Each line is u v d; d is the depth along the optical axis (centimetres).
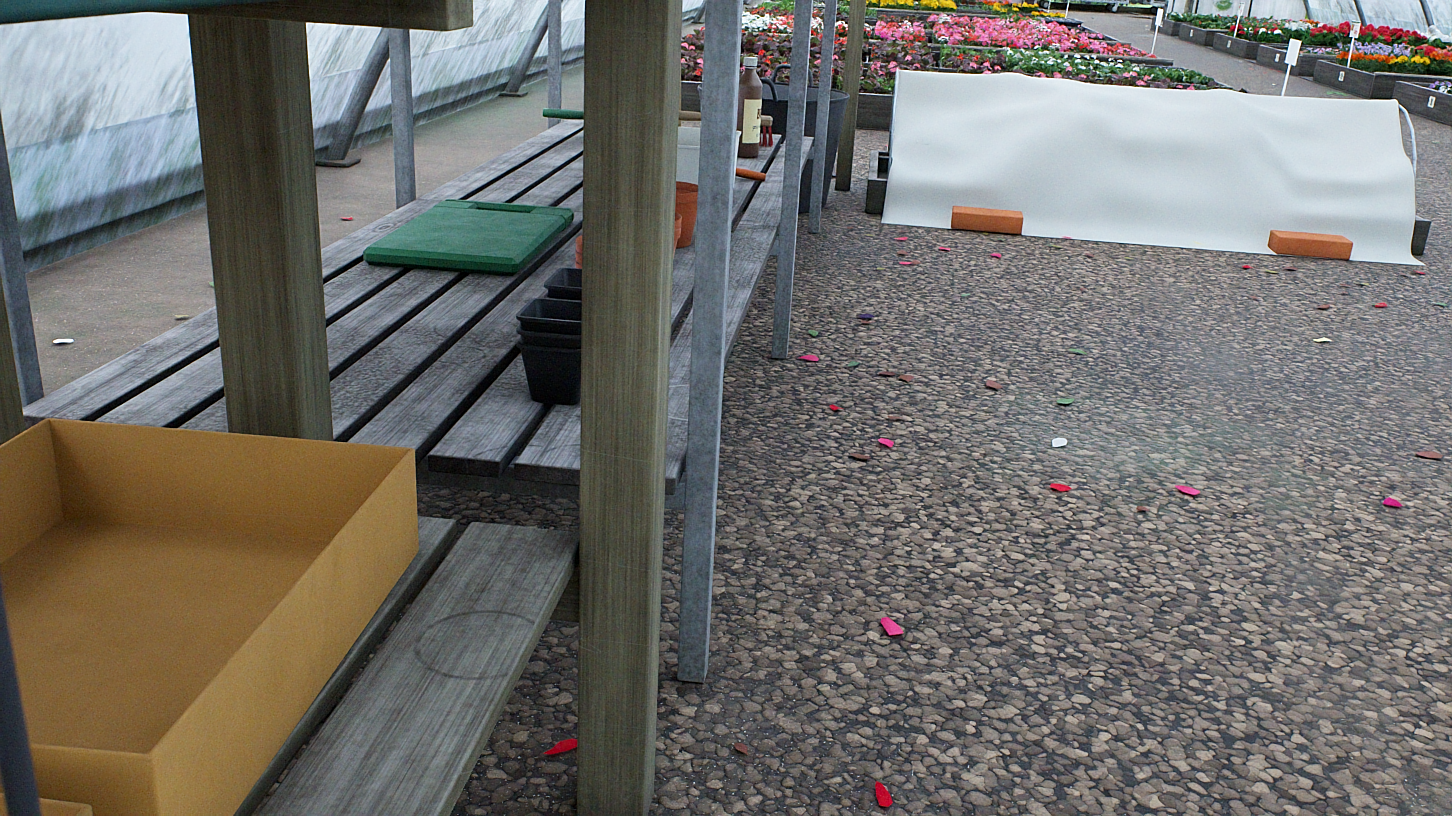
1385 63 840.2
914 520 174.4
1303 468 200.5
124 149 276.8
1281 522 180.5
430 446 129.0
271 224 105.4
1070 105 366.8
